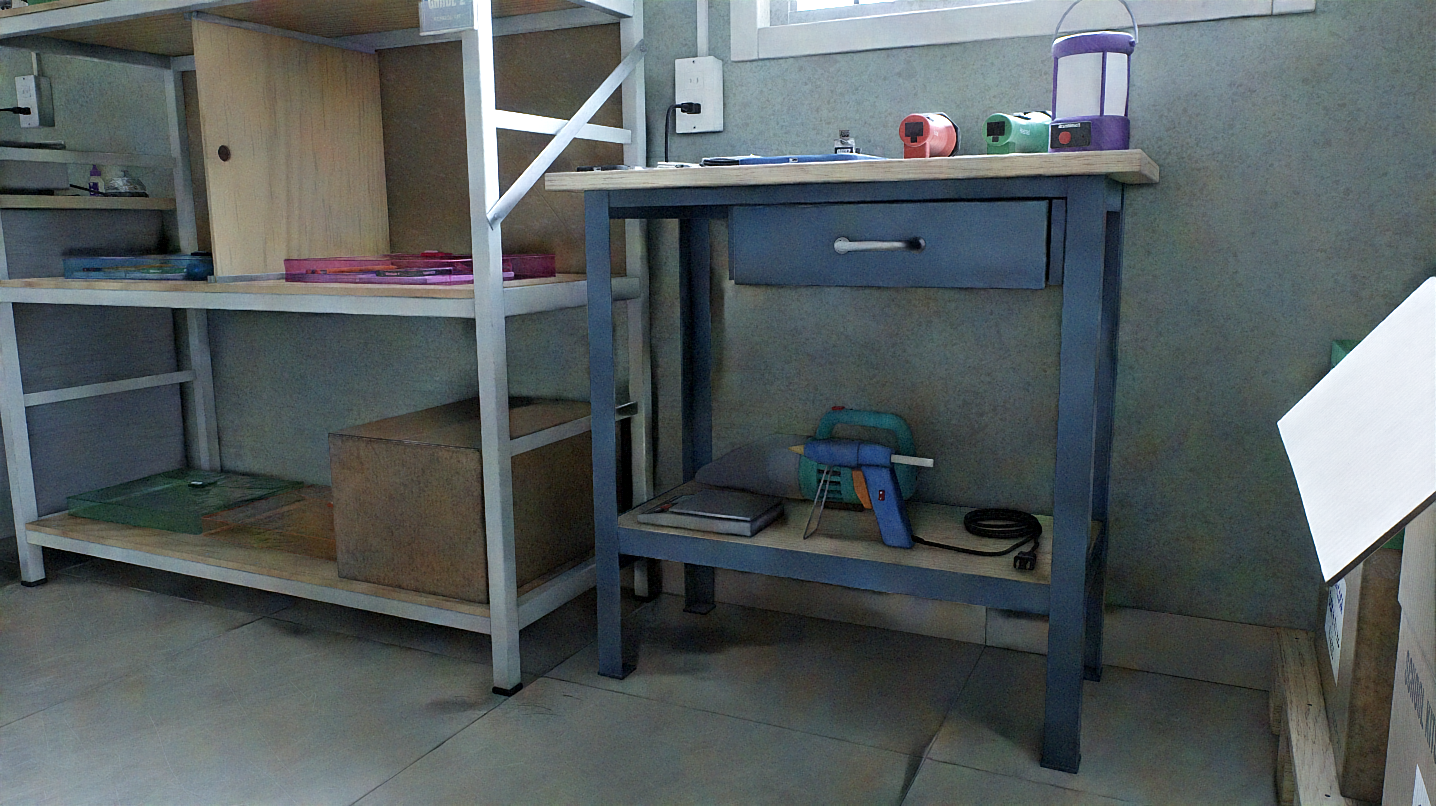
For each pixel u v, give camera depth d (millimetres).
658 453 1905
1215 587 1522
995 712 1455
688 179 1354
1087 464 1227
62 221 2105
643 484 1859
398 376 2154
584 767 1321
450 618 1552
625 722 1439
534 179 1494
